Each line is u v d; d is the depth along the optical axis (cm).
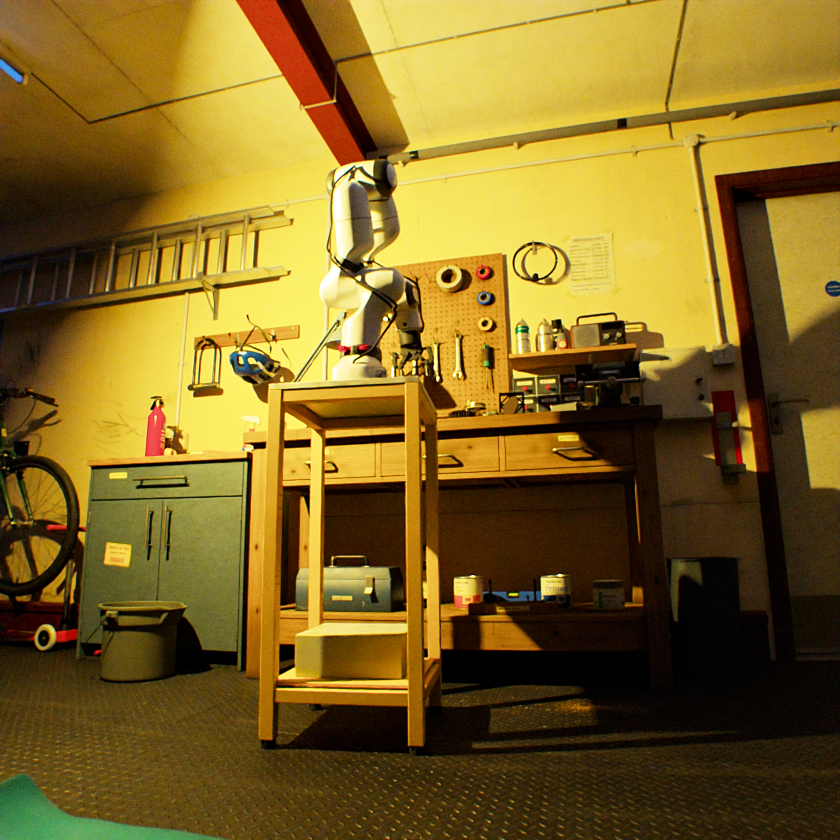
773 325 251.8
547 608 195.2
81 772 116.0
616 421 196.1
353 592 215.0
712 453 237.9
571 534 244.9
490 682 200.1
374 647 140.9
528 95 268.9
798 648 225.1
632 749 128.0
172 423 302.2
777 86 260.5
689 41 237.1
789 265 255.1
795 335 248.8
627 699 171.3
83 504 306.0
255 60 245.3
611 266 263.5
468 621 195.8
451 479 207.0
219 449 292.4
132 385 313.3
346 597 215.1
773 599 220.2
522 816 96.8
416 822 95.4
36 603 295.3
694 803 98.9
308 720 156.3
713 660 192.6
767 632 216.5
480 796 105.5
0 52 228.7
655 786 107.1
